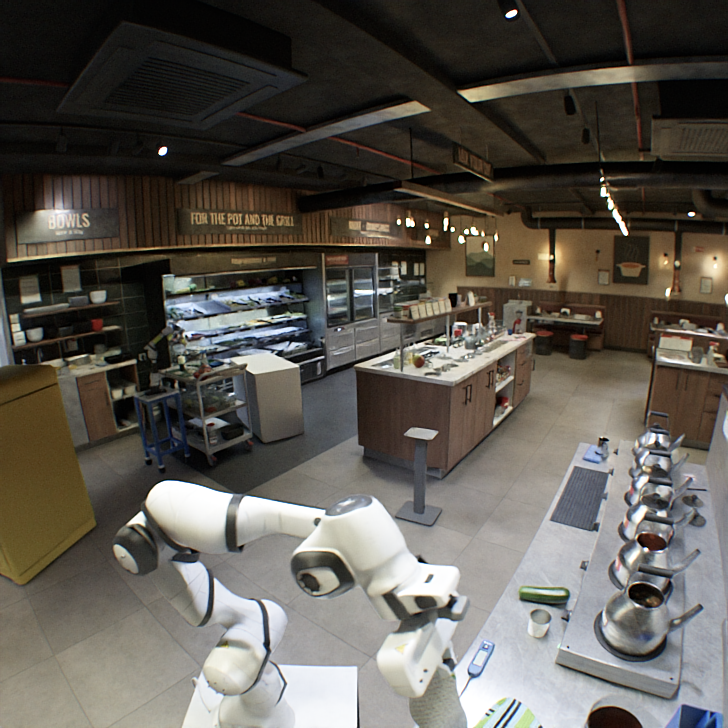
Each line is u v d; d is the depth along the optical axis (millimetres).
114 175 3807
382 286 8917
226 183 4945
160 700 1468
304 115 2825
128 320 4899
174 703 1464
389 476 3588
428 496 3233
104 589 2147
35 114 1969
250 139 3313
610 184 3455
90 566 2338
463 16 1484
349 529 521
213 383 5060
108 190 3809
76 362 4242
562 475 3368
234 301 5645
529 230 8735
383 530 527
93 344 4568
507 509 2961
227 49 1334
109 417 4293
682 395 3515
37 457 2303
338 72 2113
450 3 1387
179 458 3998
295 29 1480
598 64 1706
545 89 2084
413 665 471
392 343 8215
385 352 8168
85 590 2114
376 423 3803
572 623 858
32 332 3779
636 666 692
